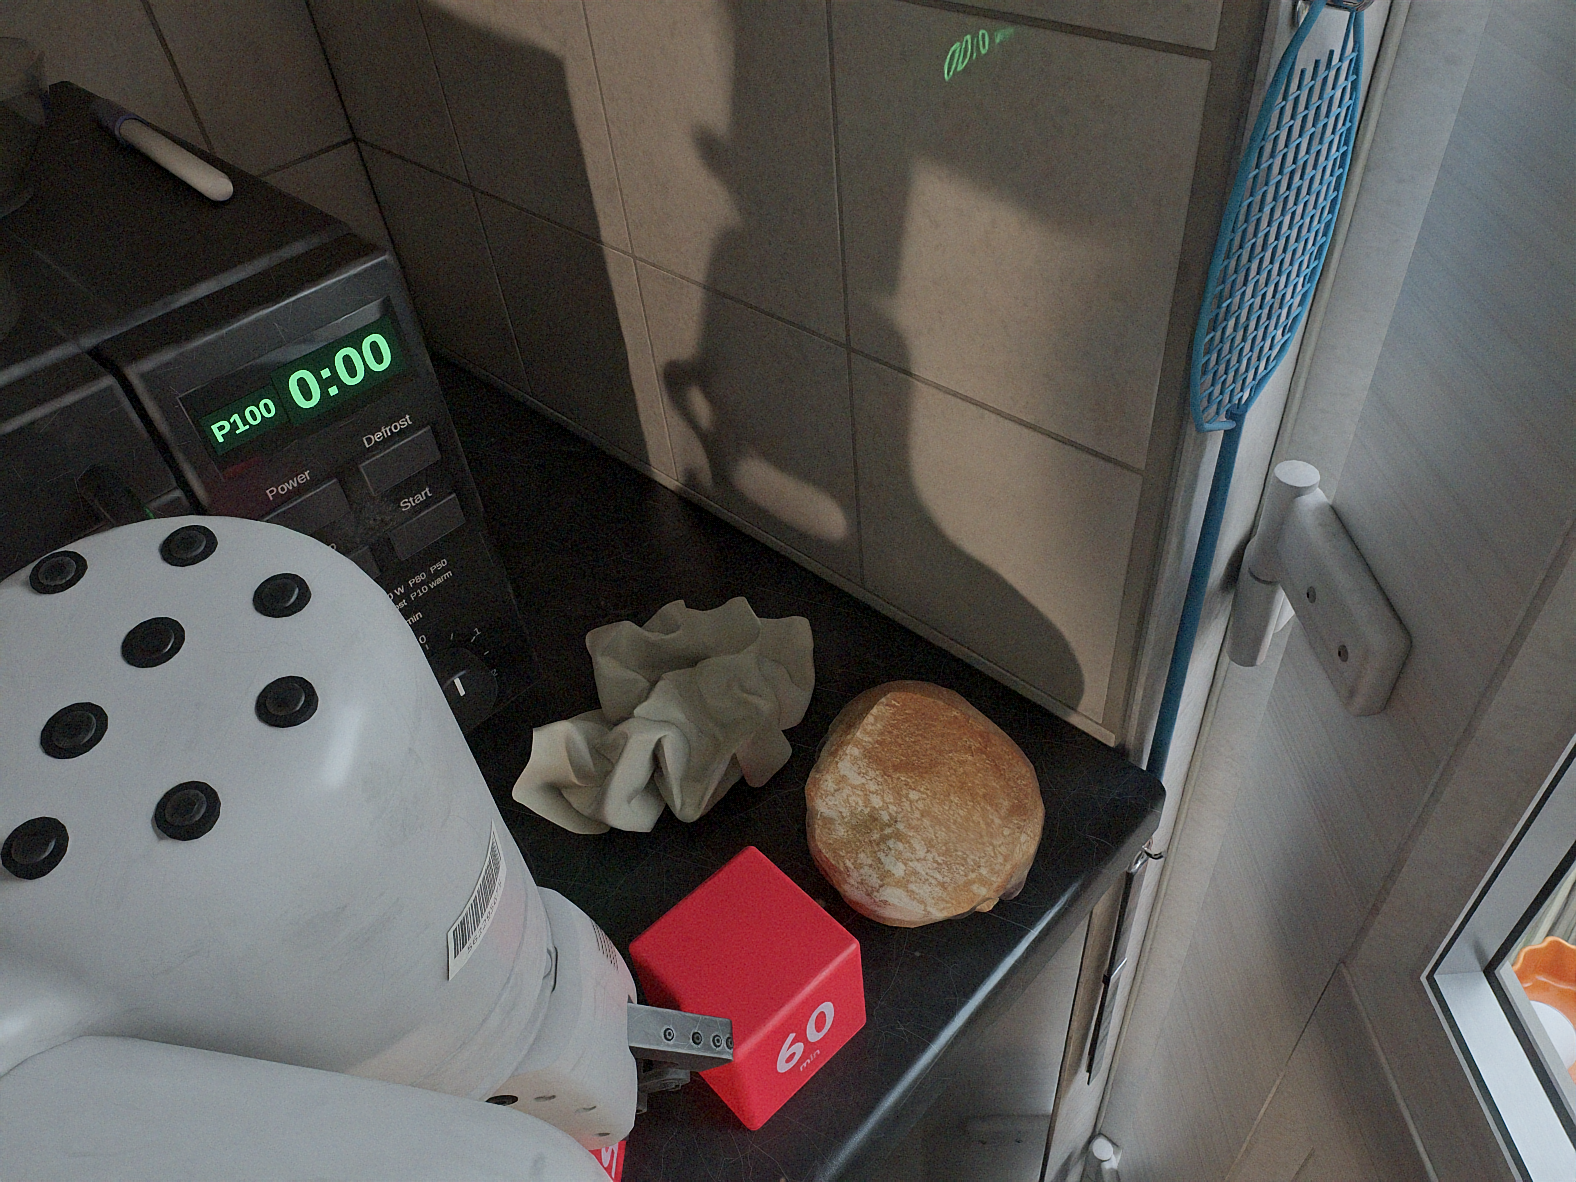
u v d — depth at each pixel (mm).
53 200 476
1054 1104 852
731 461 645
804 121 455
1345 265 432
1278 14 314
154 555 165
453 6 588
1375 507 417
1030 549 503
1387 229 414
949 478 516
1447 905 424
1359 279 431
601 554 680
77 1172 122
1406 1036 449
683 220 550
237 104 697
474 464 759
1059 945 506
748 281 541
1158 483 431
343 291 414
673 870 515
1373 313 435
